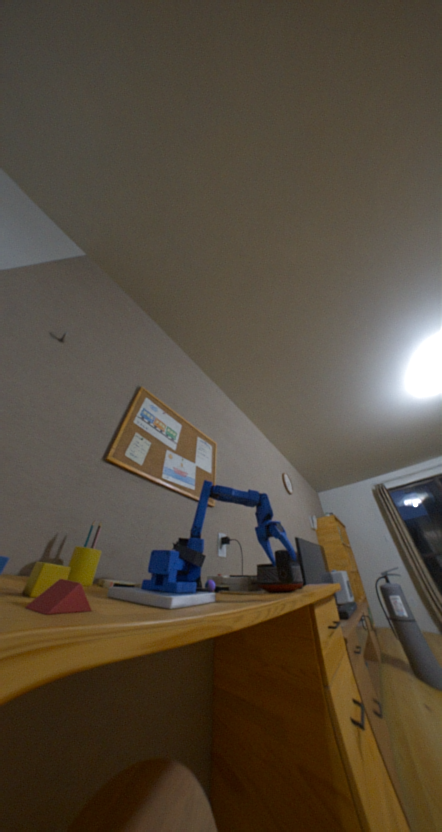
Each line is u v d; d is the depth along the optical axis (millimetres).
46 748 319
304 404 2008
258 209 891
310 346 1511
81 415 677
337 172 761
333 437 2439
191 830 256
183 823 260
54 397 617
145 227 956
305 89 631
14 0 593
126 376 944
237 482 1402
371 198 816
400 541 2531
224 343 1522
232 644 643
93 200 849
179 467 969
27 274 676
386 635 1937
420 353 1474
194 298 1268
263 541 451
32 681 101
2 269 598
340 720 419
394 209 839
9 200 732
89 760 347
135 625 159
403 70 625
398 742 835
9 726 301
